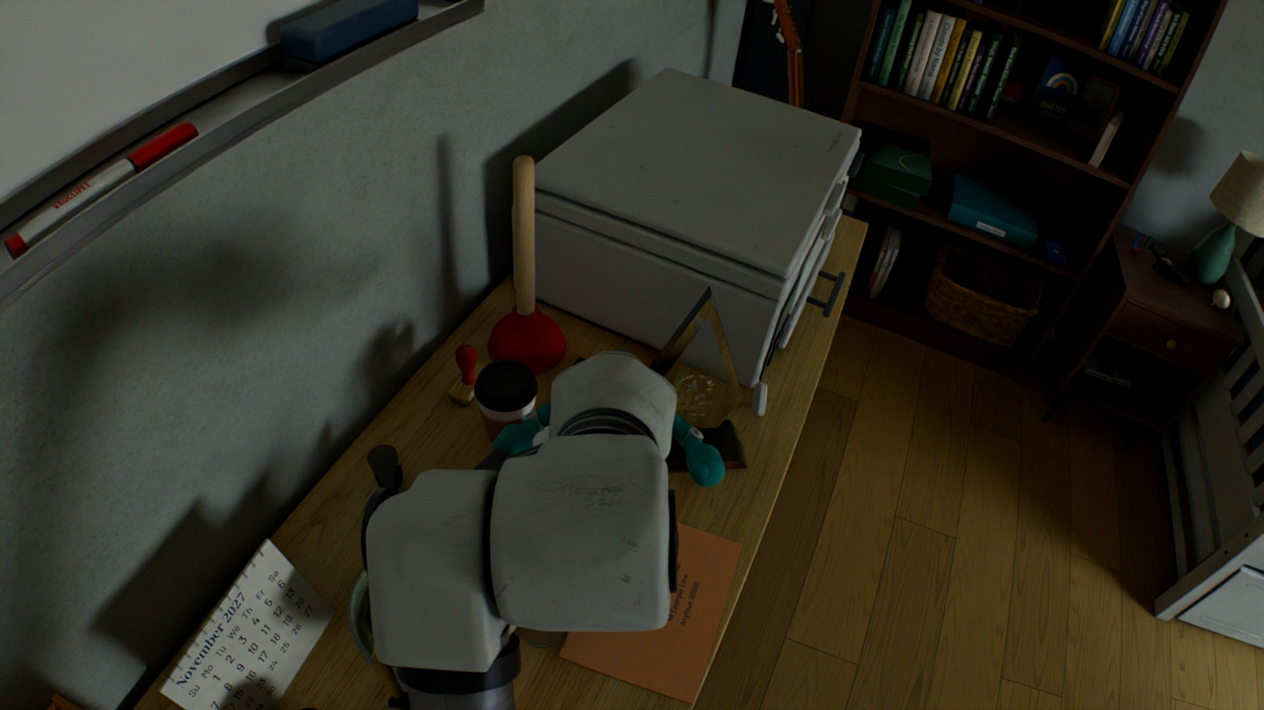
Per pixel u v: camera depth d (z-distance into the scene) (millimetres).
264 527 650
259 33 426
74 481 402
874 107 2015
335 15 440
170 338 463
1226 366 1659
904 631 1448
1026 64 1718
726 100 1014
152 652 519
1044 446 1896
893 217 2227
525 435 453
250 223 507
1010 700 1325
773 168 875
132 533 471
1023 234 1801
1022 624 1468
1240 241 1645
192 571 555
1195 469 1644
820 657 1394
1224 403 1526
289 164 525
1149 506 1754
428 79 658
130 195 312
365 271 684
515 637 311
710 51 1561
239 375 553
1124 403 1799
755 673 1358
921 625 1461
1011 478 1797
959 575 1563
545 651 599
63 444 386
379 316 737
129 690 494
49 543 387
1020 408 2002
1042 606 1505
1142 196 1801
